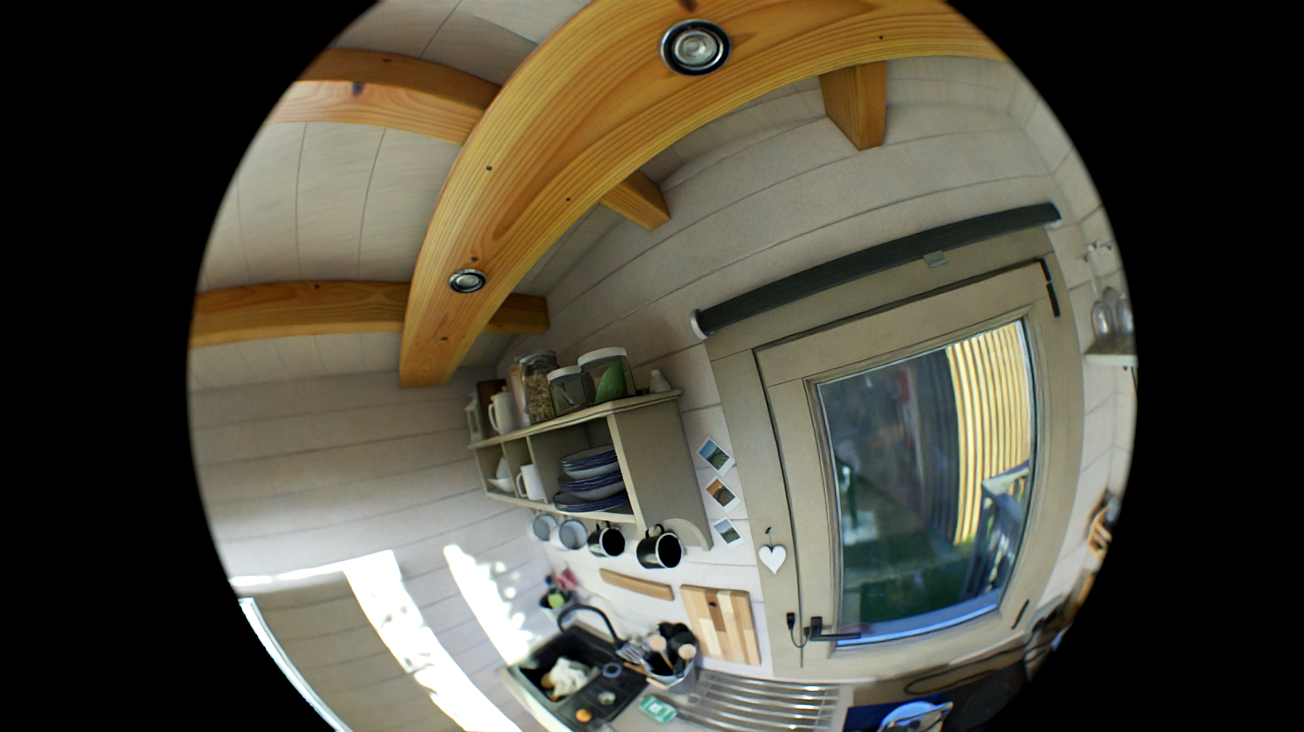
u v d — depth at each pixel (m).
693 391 0.613
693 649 0.574
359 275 0.360
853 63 0.119
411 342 0.543
